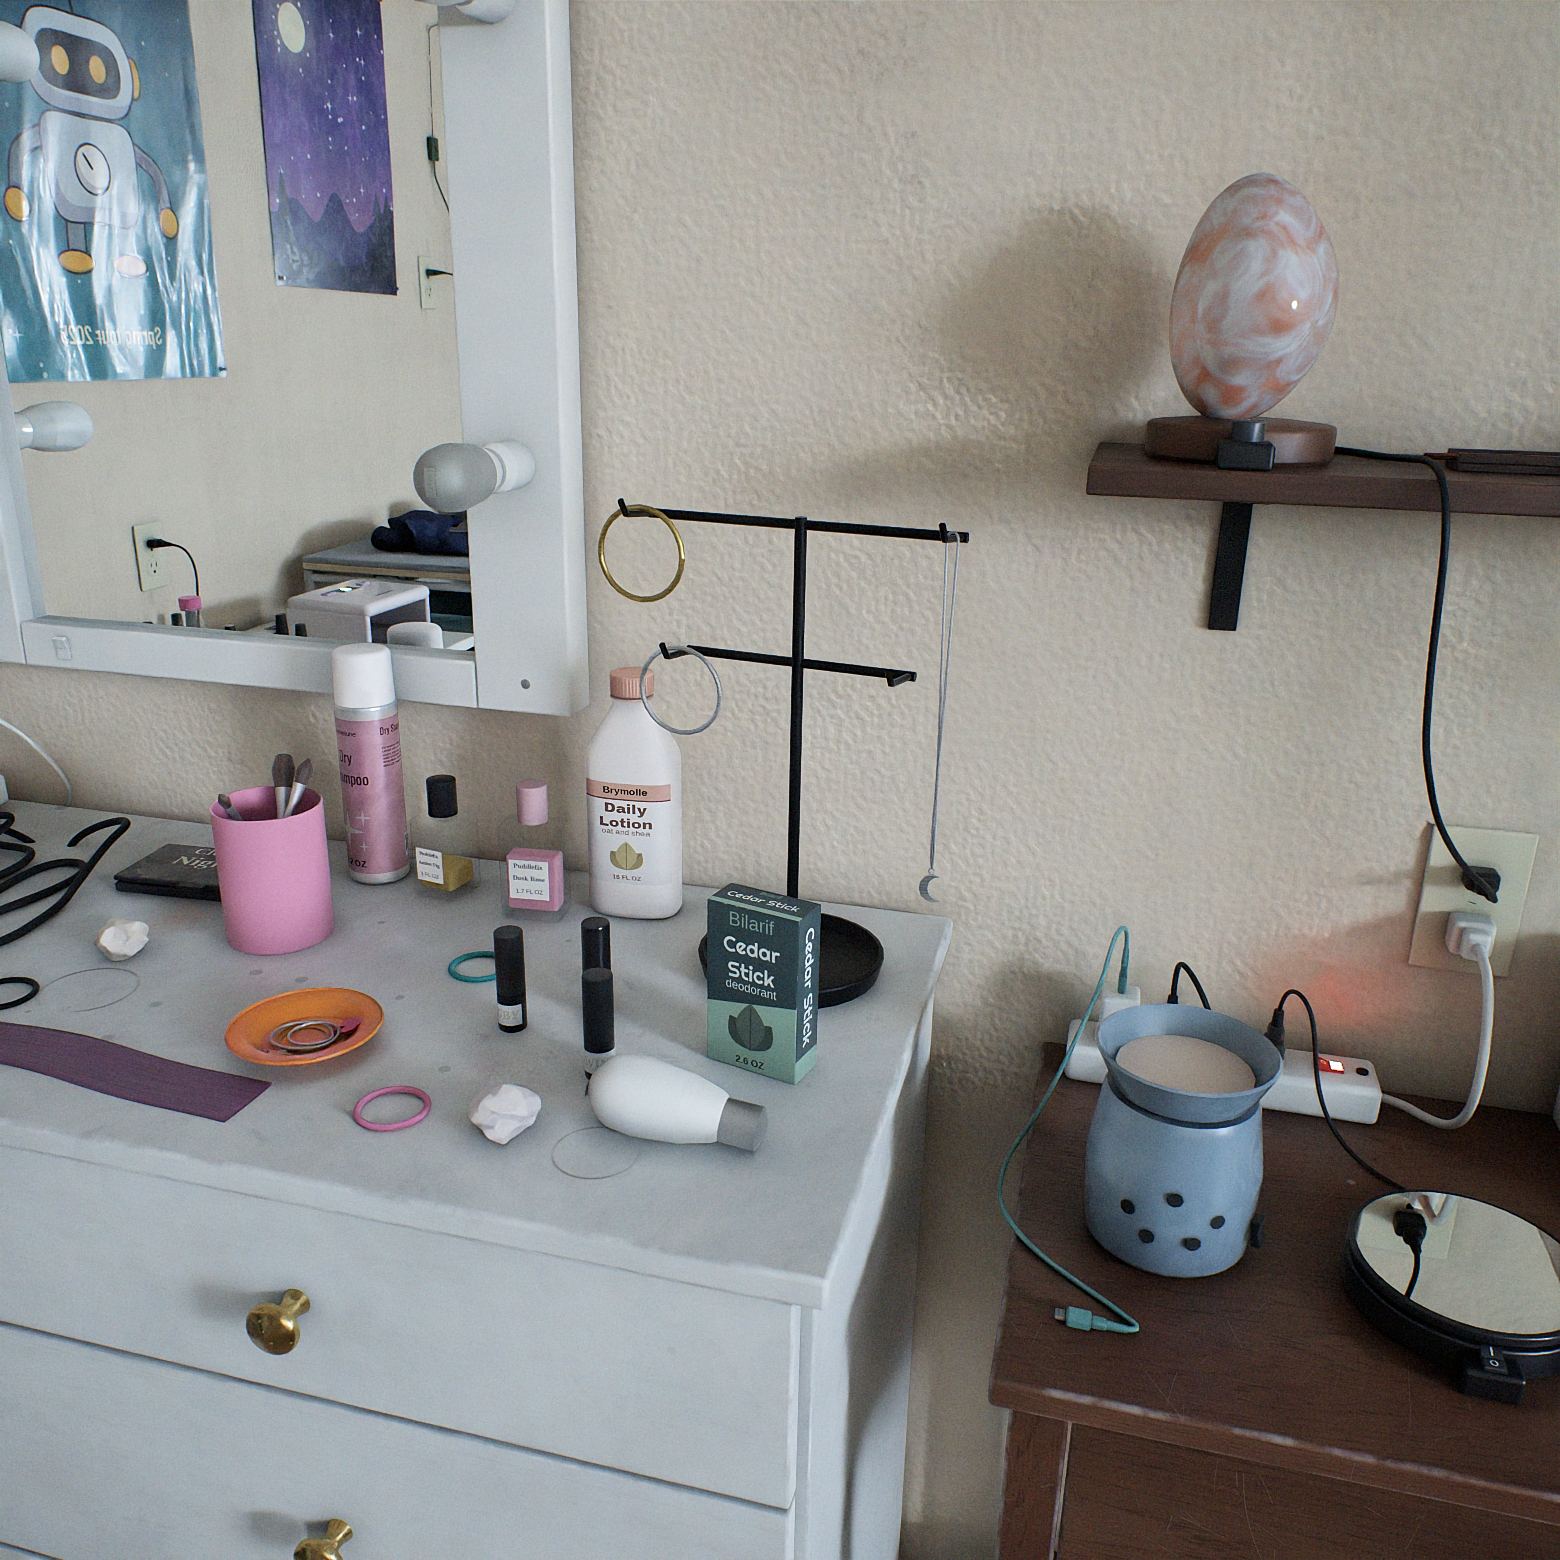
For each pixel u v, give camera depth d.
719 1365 0.721
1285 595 0.963
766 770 1.112
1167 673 1.002
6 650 1.217
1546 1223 0.890
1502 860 0.975
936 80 0.917
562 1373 0.753
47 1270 0.840
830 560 1.042
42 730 1.299
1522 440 0.893
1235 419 0.797
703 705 1.108
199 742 1.255
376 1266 0.765
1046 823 1.063
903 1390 1.207
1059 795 1.053
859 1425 0.938
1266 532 0.953
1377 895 1.013
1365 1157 0.957
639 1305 0.723
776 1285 0.687
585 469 1.071
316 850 1.009
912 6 0.907
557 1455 0.780
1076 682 1.022
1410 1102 1.026
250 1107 0.817
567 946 1.031
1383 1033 1.045
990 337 0.960
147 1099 0.821
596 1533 0.786
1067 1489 0.776
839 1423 0.844
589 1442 0.764
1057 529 0.990
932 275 0.957
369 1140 0.787
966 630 1.031
